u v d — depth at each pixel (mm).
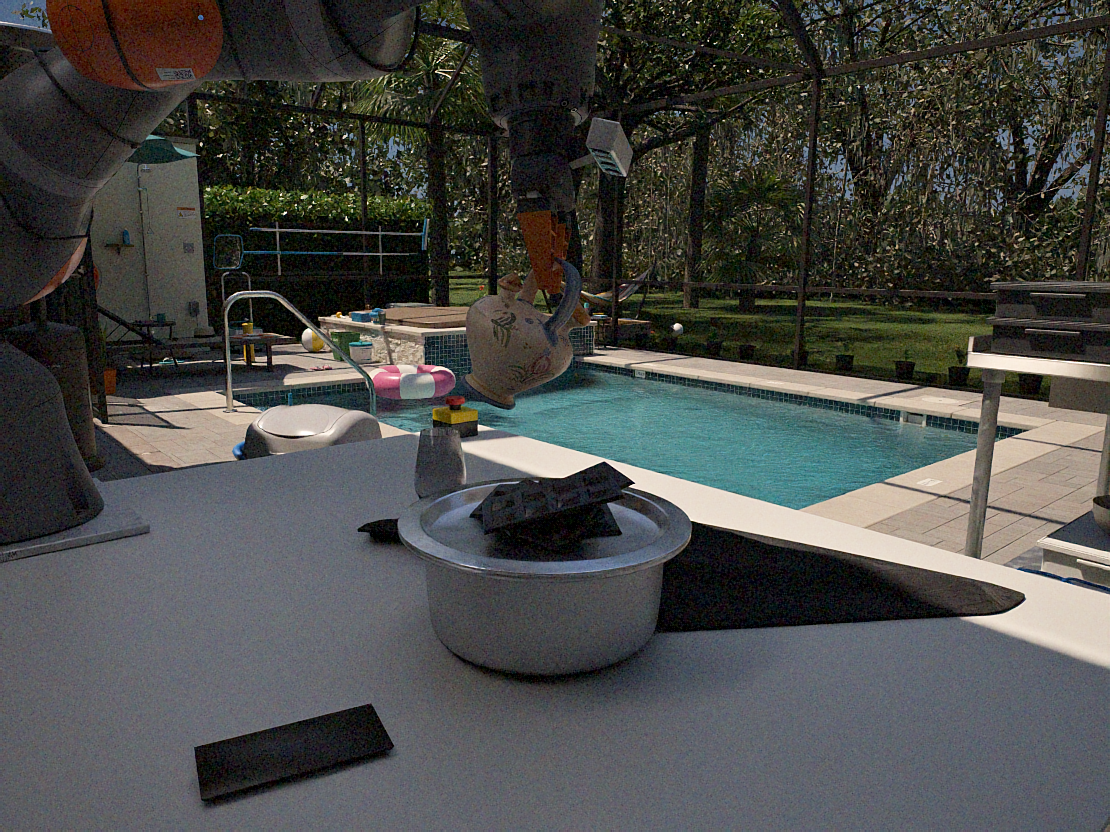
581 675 700
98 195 8633
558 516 737
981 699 668
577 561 649
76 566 934
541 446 1551
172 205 9122
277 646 747
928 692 678
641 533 760
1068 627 801
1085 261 6290
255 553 980
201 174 9359
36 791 543
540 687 680
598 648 681
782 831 511
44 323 4075
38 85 822
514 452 1501
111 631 774
